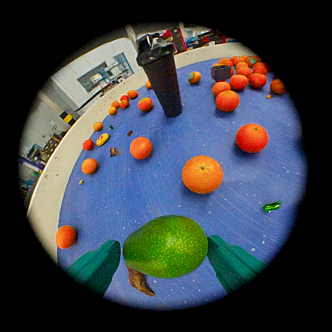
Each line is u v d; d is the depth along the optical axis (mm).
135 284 106
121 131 391
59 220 271
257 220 109
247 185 139
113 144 360
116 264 61
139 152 217
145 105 358
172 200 175
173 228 65
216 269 52
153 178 215
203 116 259
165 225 68
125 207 202
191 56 649
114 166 288
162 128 295
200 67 548
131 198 209
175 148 235
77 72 3181
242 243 103
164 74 186
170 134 267
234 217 125
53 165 345
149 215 176
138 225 172
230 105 201
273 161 135
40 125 4669
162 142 262
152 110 387
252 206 121
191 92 361
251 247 95
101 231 191
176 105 269
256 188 130
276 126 160
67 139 428
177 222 70
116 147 340
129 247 66
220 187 155
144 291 101
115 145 350
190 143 226
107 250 55
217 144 199
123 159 288
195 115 273
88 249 176
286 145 134
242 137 144
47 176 308
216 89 252
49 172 321
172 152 232
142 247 59
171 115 299
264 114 187
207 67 508
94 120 566
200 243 58
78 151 473
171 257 50
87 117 528
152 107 404
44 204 257
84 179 324
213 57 621
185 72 568
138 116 405
